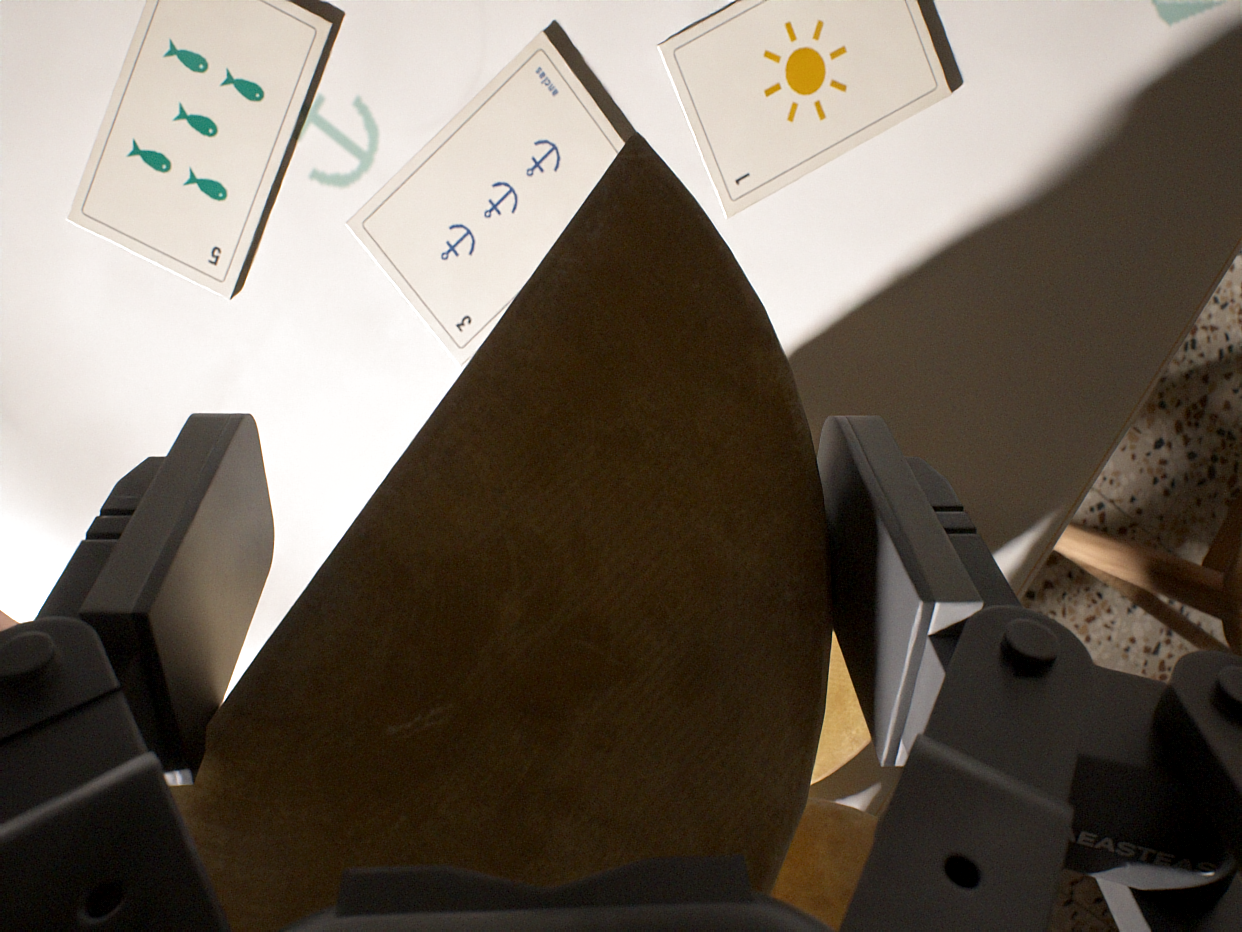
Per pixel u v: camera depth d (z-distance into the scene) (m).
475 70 0.336
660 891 0.070
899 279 0.357
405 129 0.336
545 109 0.338
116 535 0.105
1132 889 0.092
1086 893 1.208
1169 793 0.086
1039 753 0.080
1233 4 0.358
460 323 0.342
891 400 0.361
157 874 0.062
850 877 0.315
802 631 0.121
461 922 0.067
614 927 0.067
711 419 0.120
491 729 0.111
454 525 0.112
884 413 0.361
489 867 0.110
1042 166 0.359
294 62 0.329
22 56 0.322
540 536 0.114
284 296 0.337
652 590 0.116
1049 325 0.362
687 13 0.341
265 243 0.335
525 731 0.112
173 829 0.064
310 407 0.341
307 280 0.337
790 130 0.347
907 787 0.070
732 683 0.118
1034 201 0.359
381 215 0.336
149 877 0.061
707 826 0.116
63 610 0.095
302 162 0.334
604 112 0.342
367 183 0.336
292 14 0.328
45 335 0.330
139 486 0.112
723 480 0.120
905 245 0.356
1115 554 0.827
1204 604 0.731
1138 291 0.362
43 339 0.331
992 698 0.084
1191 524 1.177
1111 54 0.357
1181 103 0.359
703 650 0.117
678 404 0.119
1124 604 1.177
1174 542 1.177
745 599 0.119
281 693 0.107
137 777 0.068
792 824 0.118
